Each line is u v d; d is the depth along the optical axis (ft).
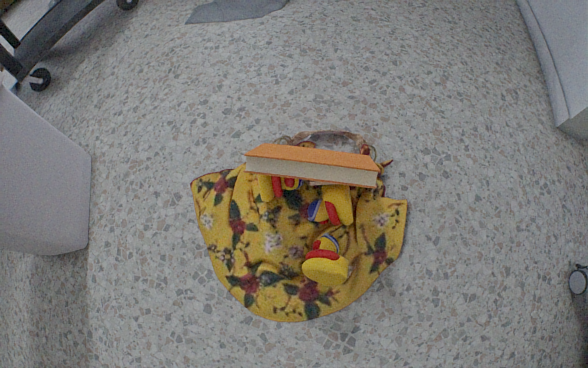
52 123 2.224
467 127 2.119
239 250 1.799
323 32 2.413
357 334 1.700
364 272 1.768
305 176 1.483
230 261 1.801
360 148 1.969
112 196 1.968
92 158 2.072
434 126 2.115
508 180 1.989
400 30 2.441
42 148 1.372
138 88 2.273
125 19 2.667
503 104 2.205
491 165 2.024
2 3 3.750
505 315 1.693
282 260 1.786
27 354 1.507
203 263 1.830
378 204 1.863
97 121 2.186
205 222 1.868
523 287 1.745
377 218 1.840
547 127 2.153
